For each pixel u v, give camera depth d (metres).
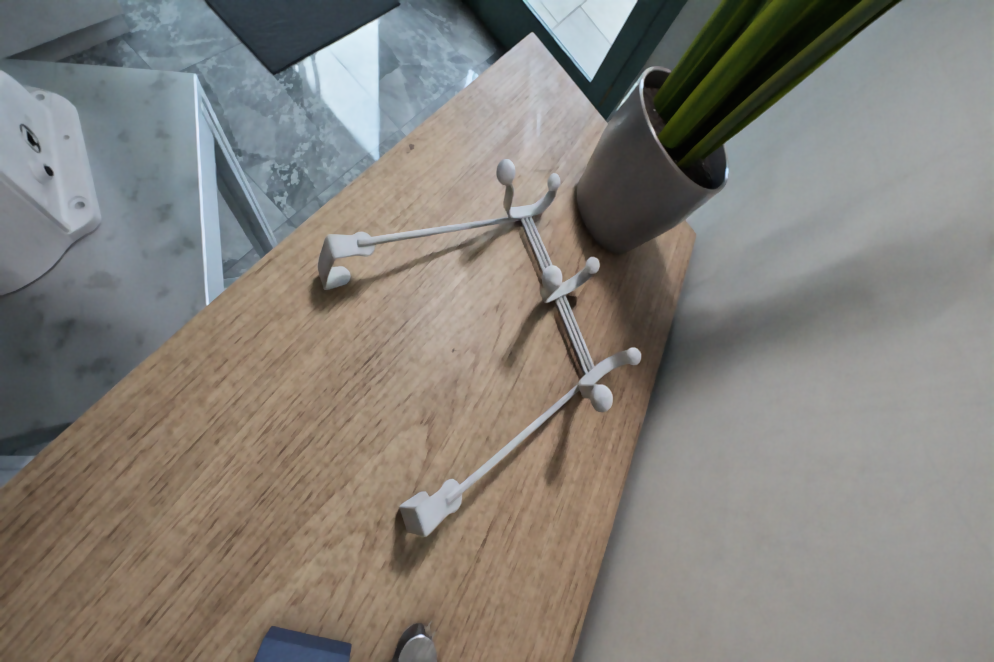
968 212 0.217
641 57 1.367
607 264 0.424
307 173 1.105
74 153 0.332
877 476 0.183
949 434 0.167
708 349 0.372
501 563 0.270
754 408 0.278
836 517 0.189
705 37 0.287
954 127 0.261
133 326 0.322
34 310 0.294
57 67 0.353
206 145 0.422
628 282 0.431
